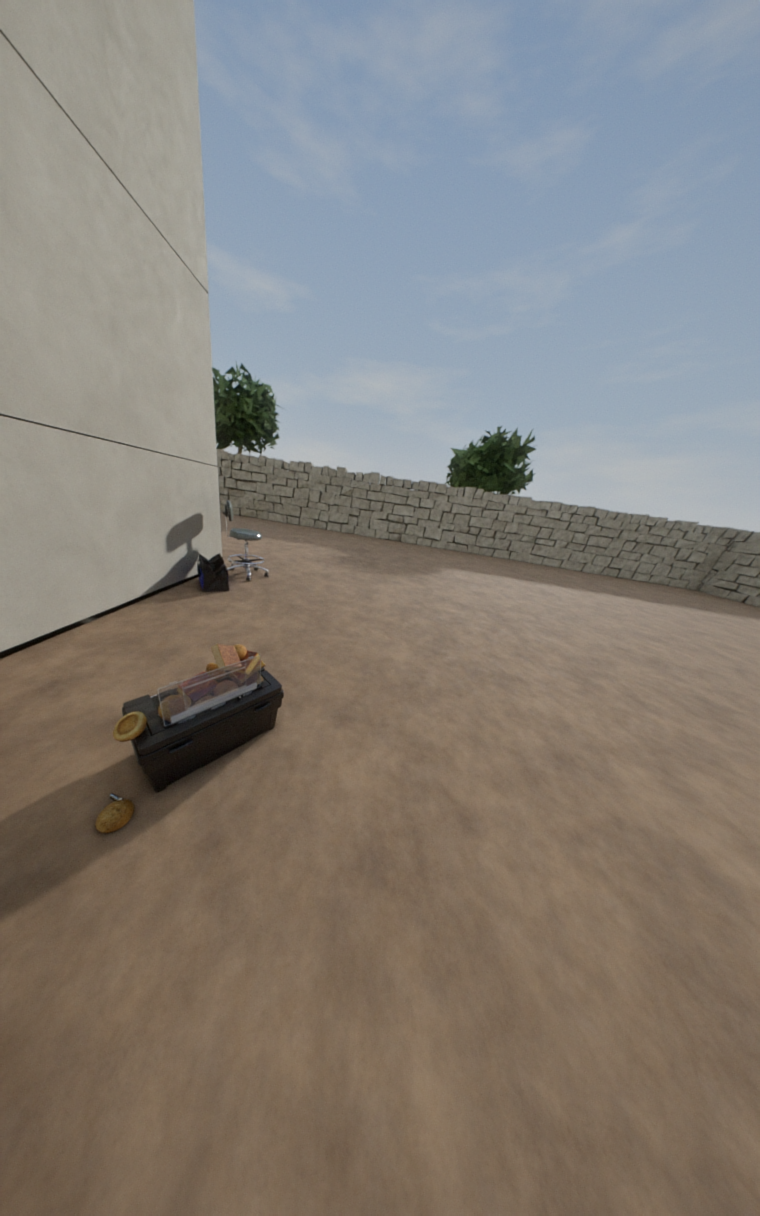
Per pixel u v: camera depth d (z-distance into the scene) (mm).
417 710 1228
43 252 1057
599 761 1105
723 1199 383
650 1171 393
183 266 1704
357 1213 344
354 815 779
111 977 476
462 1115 410
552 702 1440
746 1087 467
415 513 6934
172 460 1895
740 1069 483
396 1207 350
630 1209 369
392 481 6721
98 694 1047
